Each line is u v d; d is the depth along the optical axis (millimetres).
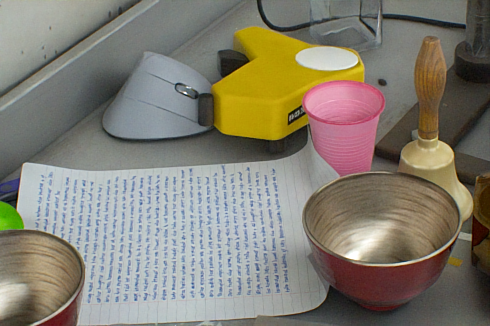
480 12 1154
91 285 978
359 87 1064
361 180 963
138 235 1030
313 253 909
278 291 962
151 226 1039
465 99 1163
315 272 979
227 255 1003
